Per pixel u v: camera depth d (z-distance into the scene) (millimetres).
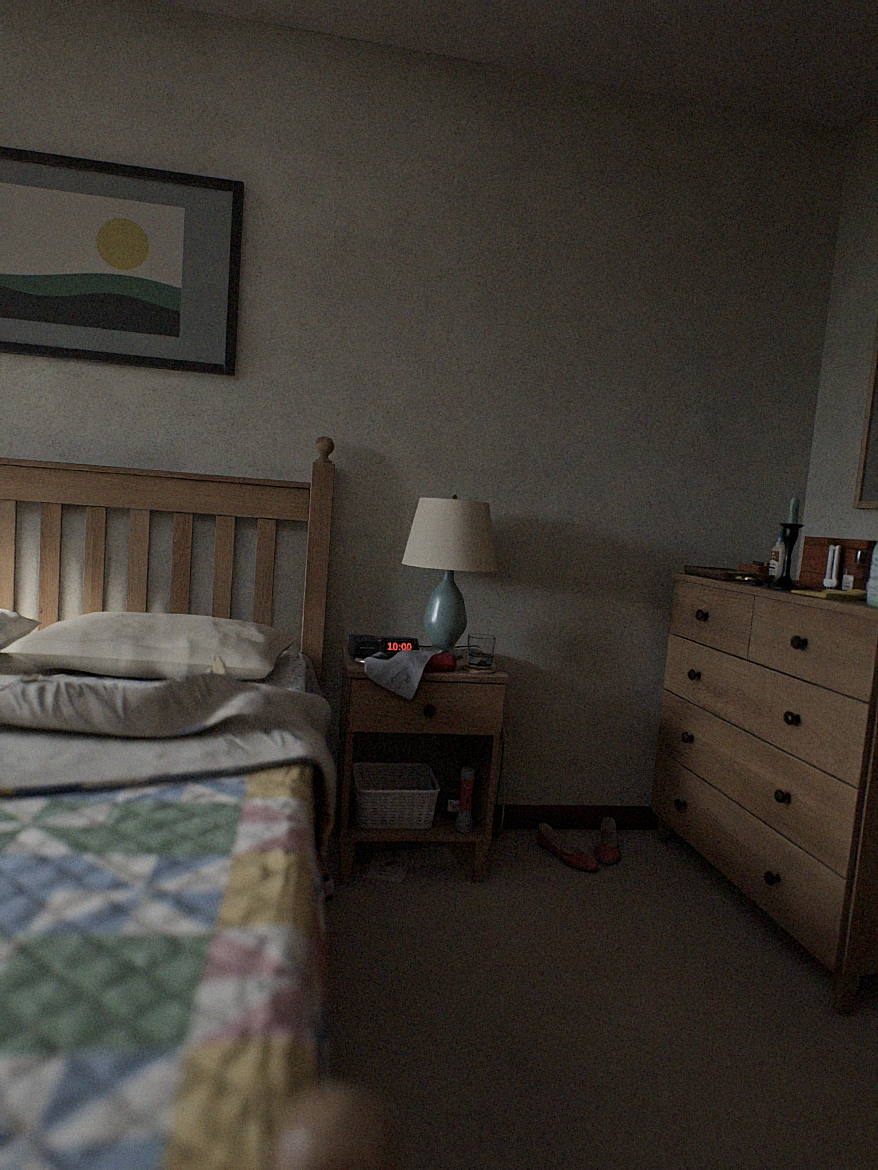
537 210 2400
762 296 2552
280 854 937
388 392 2383
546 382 2462
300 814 1073
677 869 2379
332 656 2441
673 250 2486
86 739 1306
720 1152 1299
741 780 2072
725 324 2541
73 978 684
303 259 2300
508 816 2586
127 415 2265
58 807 1045
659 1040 1573
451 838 2153
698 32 2109
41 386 2218
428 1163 1233
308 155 2271
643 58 2244
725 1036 1602
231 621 2010
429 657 2074
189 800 1103
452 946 1859
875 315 2373
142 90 2180
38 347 2181
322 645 2342
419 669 2044
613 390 2502
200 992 675
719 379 2558
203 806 1085
